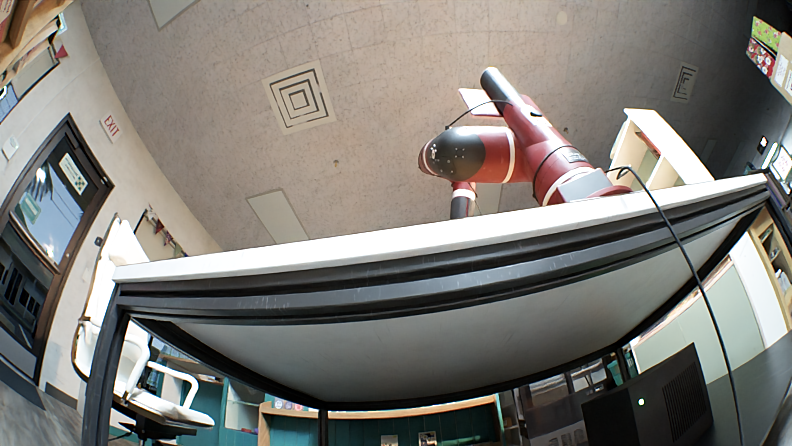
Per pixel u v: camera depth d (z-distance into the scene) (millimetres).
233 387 1686
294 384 864
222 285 296
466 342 560
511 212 304
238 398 1701
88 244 1283
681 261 472
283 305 273
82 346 362
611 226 282
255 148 2510
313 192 3039
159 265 316
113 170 1655
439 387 1034
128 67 1447
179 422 497
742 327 387
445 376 846
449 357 645
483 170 599
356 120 2448
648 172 1290
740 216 267
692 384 312
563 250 286
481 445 1144
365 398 1150
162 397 1504
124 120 1762
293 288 296
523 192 3312
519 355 767
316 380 789
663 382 353
